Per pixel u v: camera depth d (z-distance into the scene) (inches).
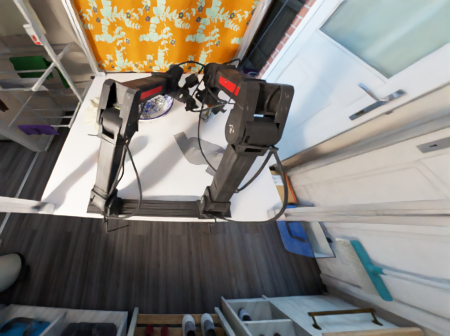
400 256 24.85
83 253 41.83
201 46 32.11
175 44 31.57
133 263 40.71
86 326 29.32
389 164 26.60
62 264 40.18
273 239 43.59
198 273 39.37
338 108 30.92
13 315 32.66
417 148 23.30
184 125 28.33
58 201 20.51
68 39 43.66
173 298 36.42
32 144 55.59
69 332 27.39
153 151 25.22
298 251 37.10
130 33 29.65
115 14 26.96
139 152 25.11
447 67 17.53
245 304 33.52
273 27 71.48
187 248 42.80
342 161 34.59
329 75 32.77
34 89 30.23
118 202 19.53
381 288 25.54
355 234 31.59
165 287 37.70
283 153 46.05
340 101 30.57
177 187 21.82
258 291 36.88
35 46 42.52
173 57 34.47
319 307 30.17
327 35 33.57
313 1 39.58
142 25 28.57
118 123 11.00
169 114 29.90
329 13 32.88
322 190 39.32
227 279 38.49
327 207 13.21
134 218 19.45
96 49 33.24
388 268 26.23
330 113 32.59
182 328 31.15
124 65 37.23
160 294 36.88
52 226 45.67
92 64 34.62
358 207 10.91
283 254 41.34
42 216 47.26
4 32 35.29
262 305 33.32
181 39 30.52
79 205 20.27
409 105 24.07
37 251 41.75
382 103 23.49
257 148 9.26
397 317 24.60
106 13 26.41
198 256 41.63
